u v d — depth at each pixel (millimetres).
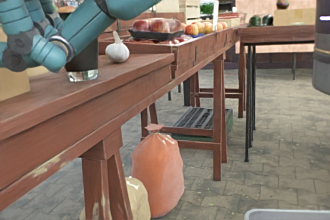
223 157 2063
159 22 965
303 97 3504
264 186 1773
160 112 3326
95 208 598
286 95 3635
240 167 2011
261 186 1775
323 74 664
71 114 448
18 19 293
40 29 333
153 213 1505
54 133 416
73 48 342
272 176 1875
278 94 3703
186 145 1883
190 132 2095
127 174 2026
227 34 1670
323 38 652
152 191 1467
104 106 532
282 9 2016
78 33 330
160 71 779
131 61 737
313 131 2513
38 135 388
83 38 335
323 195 1643
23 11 295
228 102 3518
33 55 311
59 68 325
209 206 1627
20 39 301
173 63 874
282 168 1962
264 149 2255
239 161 2093
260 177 1873
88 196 599
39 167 391
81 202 1748
